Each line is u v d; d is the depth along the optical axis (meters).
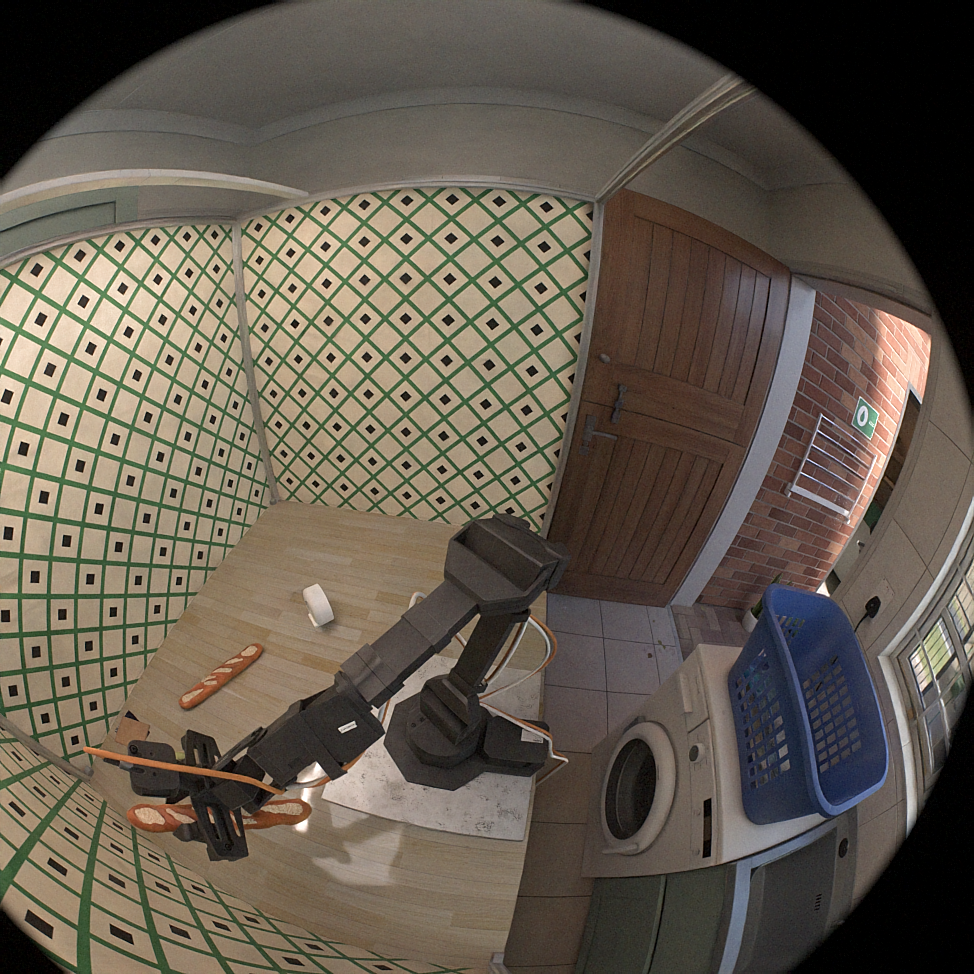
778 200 0.388
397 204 0.556
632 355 1.130
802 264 0.475
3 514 0.277
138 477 0.610
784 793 0.293
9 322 0.175
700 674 0.716
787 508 1.332
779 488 1.292
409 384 0.862
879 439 0.751
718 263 0.741
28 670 0.325
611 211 0.767
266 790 0.267
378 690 0.286
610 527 1.665
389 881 0.408
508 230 0.560
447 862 0.438
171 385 0.639
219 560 0.957
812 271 0.438
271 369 0.897
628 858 0.661
